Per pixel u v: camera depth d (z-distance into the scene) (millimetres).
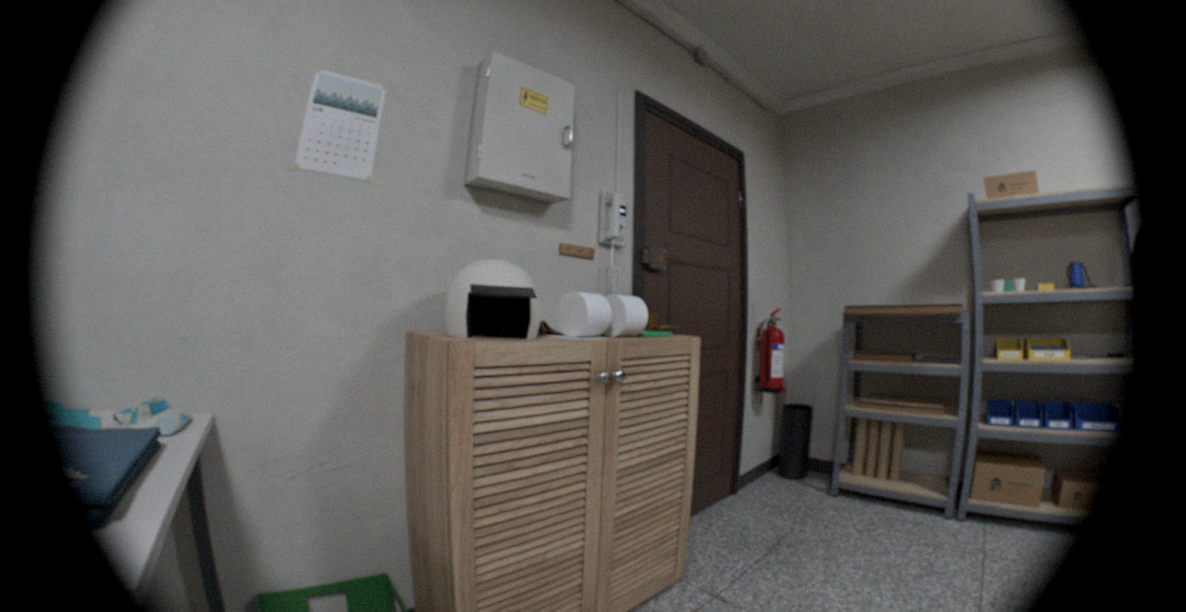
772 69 2419
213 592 634
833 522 1742
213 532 715
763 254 2529
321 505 907
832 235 2558
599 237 1602
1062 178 1463
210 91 770
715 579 1381
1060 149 1463
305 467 896
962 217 1917
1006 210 1663
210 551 654
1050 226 1522
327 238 979
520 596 902
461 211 1239
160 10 656
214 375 775
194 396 738
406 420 1058
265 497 817
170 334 713
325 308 969
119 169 633
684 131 2030
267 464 834
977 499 1469
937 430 1914
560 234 1484
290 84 907
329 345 970
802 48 2148
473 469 861
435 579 875
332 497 930
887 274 2259
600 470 1092
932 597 1021
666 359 1298
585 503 1055
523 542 929
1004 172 1722
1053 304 1494
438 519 859
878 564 1313
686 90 2075
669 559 1289
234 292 821
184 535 665
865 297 2357
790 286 2769
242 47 813
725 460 2158
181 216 738
